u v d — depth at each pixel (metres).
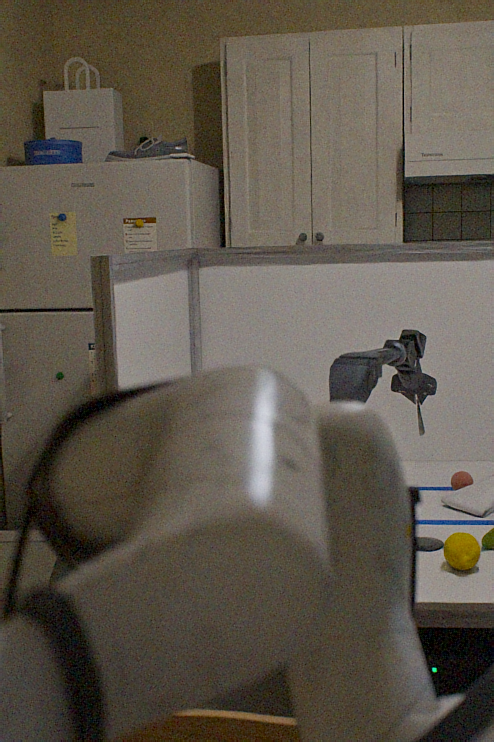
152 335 2.125
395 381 2.125
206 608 0.319
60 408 2.956
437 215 3.354
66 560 0.464
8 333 2.947
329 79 3.049
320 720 0.497
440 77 2.981
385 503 0.530
